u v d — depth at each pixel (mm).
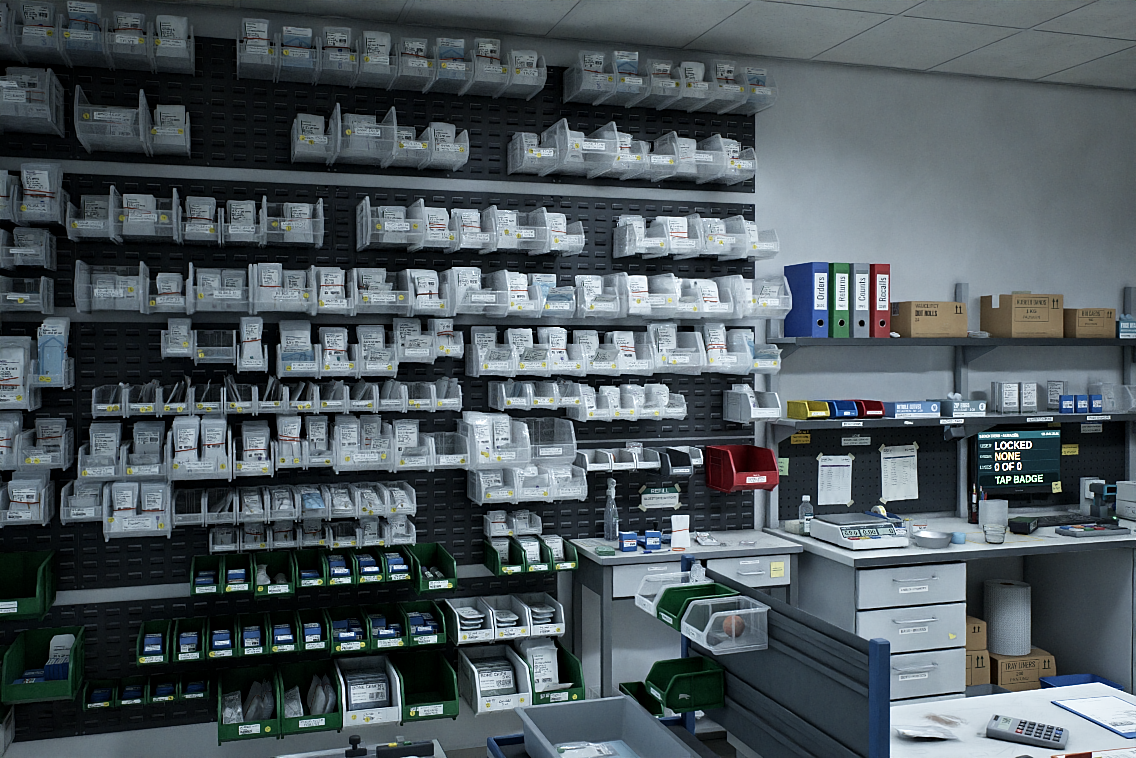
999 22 4220
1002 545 4294
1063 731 2161
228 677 4049
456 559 4323
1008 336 4822
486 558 4311
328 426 4151
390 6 4010
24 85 3730
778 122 4735
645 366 4261
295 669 4124
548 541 4317
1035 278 5170
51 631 3861
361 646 3939
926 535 4346
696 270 4613
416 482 4259
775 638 1947
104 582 3925
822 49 4591
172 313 3984
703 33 4356
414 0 3941
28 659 3840
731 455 4427
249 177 4059
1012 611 4767
